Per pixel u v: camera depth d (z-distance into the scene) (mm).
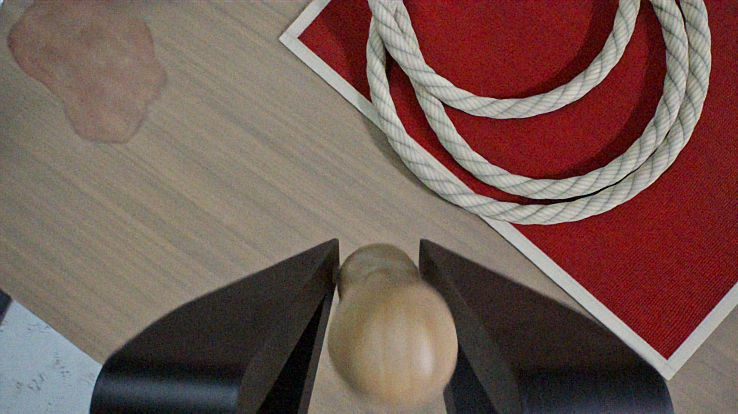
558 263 315
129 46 345
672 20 309
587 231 315
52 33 349
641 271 312
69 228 340
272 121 336
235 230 333
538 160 320
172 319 86
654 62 319
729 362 308
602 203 305
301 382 112
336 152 332
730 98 315
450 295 108
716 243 310
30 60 349
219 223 334
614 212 315
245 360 74
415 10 331
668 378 307
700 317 308
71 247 339
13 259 341
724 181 312
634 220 314
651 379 70
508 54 325
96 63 346
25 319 478
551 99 310
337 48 333
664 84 313
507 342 80
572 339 80
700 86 306
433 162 324
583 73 313
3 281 341
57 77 347
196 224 335
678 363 307
